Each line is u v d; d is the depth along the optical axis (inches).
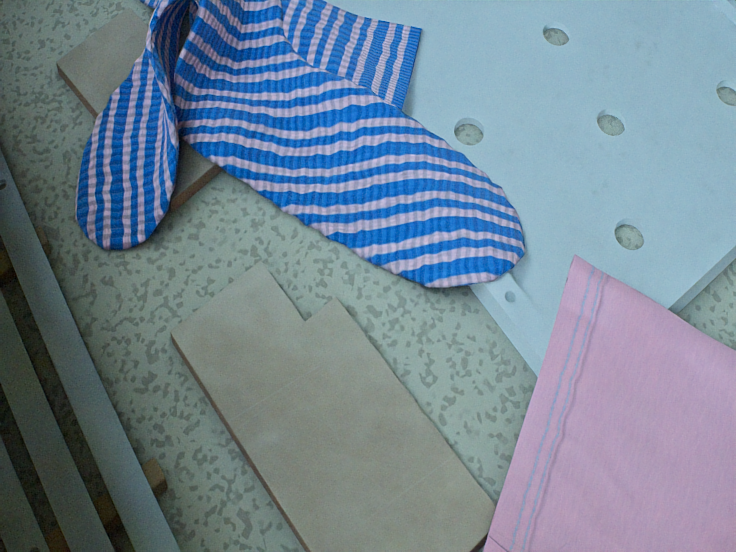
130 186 21.78
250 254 21.28
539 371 19.62
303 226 21.66
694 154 22.59
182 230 21.61
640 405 18.71
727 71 24.02
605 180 22.15
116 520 17.93
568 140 22.75
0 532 17.47
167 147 21.49
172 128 21.37
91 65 23.78
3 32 24.95
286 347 19.72
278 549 17.91
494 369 19.86
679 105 23.38
